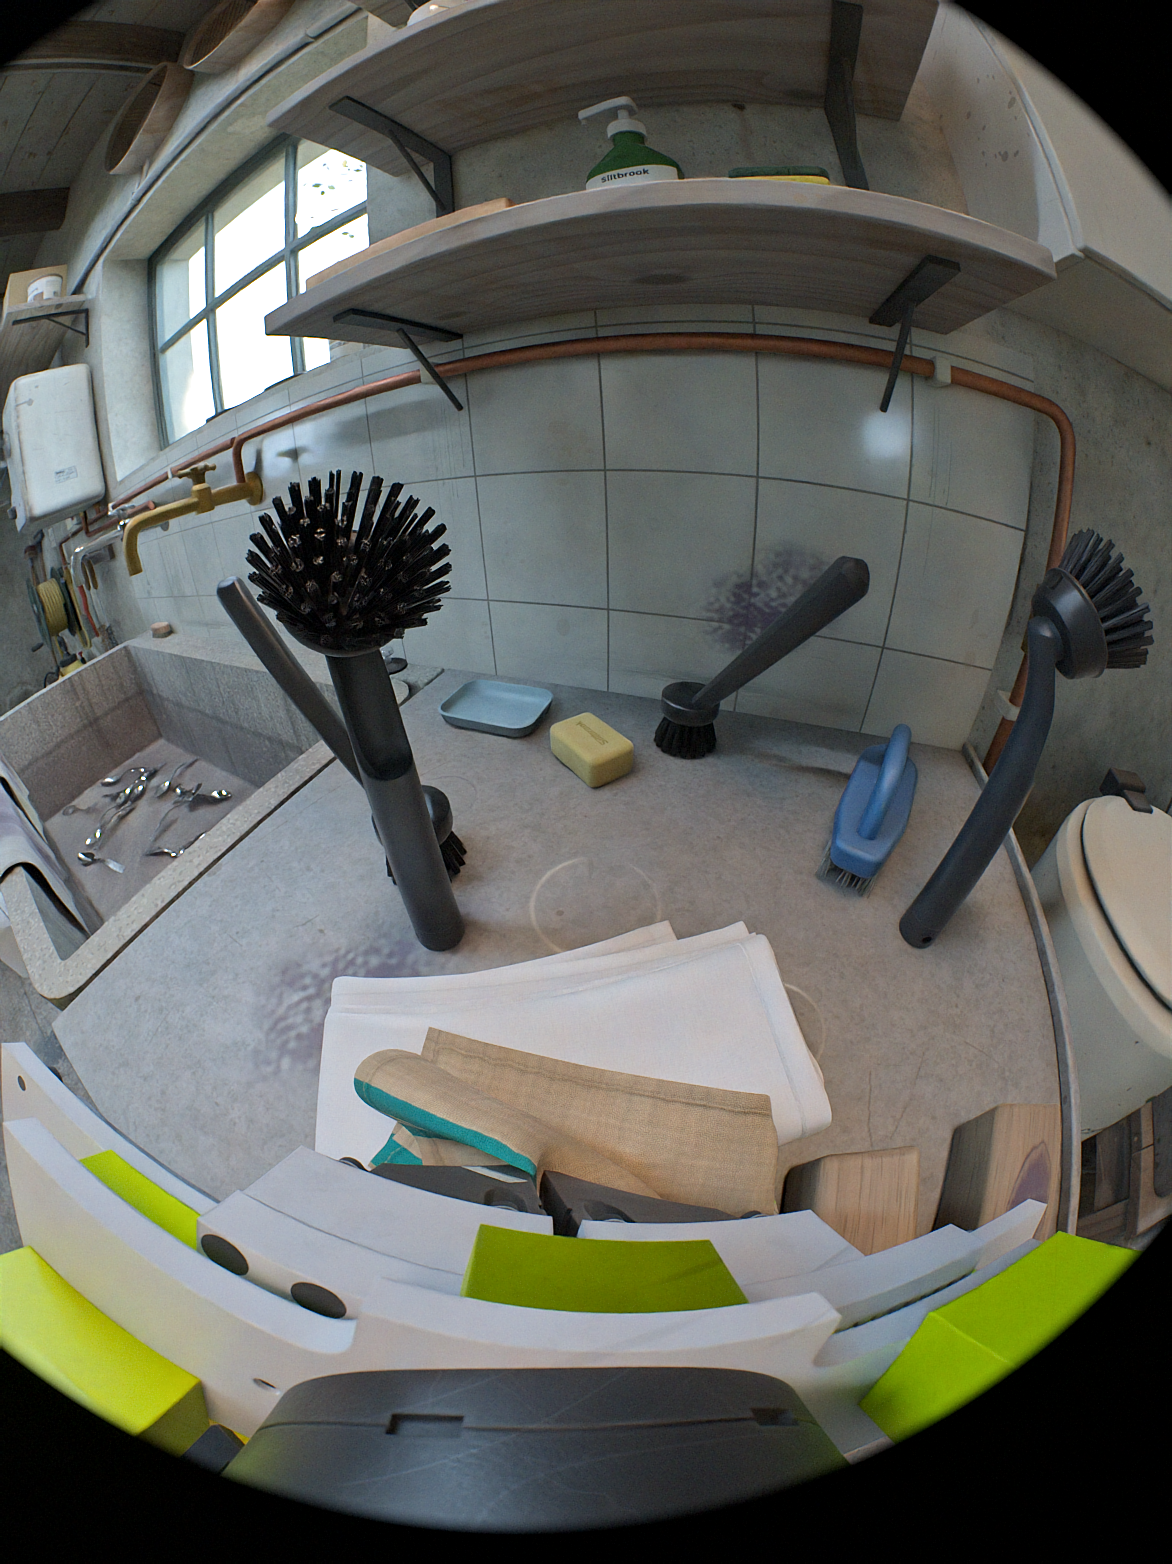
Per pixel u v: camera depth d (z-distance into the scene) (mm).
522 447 451
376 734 209
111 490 889
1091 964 130
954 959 198
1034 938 179
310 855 352
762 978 165
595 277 261
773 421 336
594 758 387
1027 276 71
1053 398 174
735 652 463
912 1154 89
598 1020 174
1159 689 193
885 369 260
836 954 232
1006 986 163
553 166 266
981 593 305
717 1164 108
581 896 306
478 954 271
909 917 223
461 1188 56
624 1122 134
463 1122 100
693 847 333
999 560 281
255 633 298
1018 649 307
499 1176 71
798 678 443
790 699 458
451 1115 103
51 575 1410
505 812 387
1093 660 99
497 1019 185
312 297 250
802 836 325
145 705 1079
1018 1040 128
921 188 129
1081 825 216
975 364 208
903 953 216
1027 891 206
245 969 255
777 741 436
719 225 158
